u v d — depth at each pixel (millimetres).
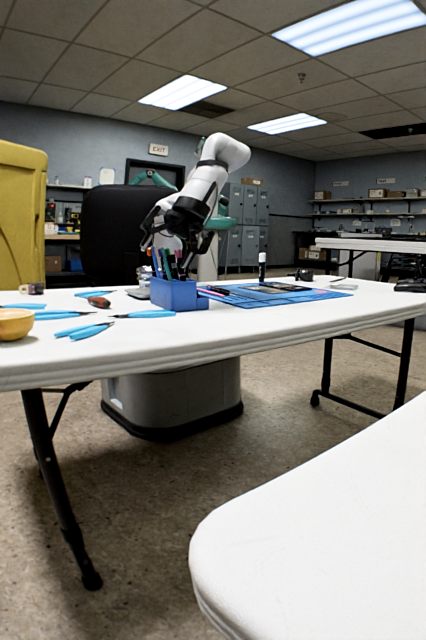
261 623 105
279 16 2521
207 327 634
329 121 5392
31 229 1759
